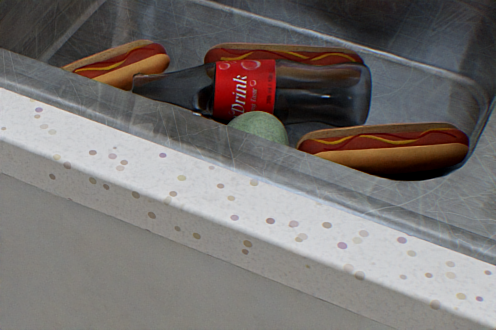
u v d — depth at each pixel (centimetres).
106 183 67.0
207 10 108.5
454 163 89.3
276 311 69.9
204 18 107.6
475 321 58.0
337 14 102.4
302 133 94.7
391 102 97.4
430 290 59.4
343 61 96.9
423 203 63.9
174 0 110.0
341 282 61.6
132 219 67.9
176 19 107.6
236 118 88.2
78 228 75.4
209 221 64.2
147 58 98.0
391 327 61.8
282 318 70.0
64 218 75.6
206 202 64.9
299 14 104.6
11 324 89.0
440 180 65.3
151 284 75.2
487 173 65.6
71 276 79.8
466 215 63.1
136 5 109.5
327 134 90.4
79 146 68.9
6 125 70.5
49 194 74.7
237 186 65.8
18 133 69.9
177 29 106.4
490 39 95.3
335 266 61.0
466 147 88.9
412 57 100.9
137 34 106.0
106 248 75.2
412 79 99.6
